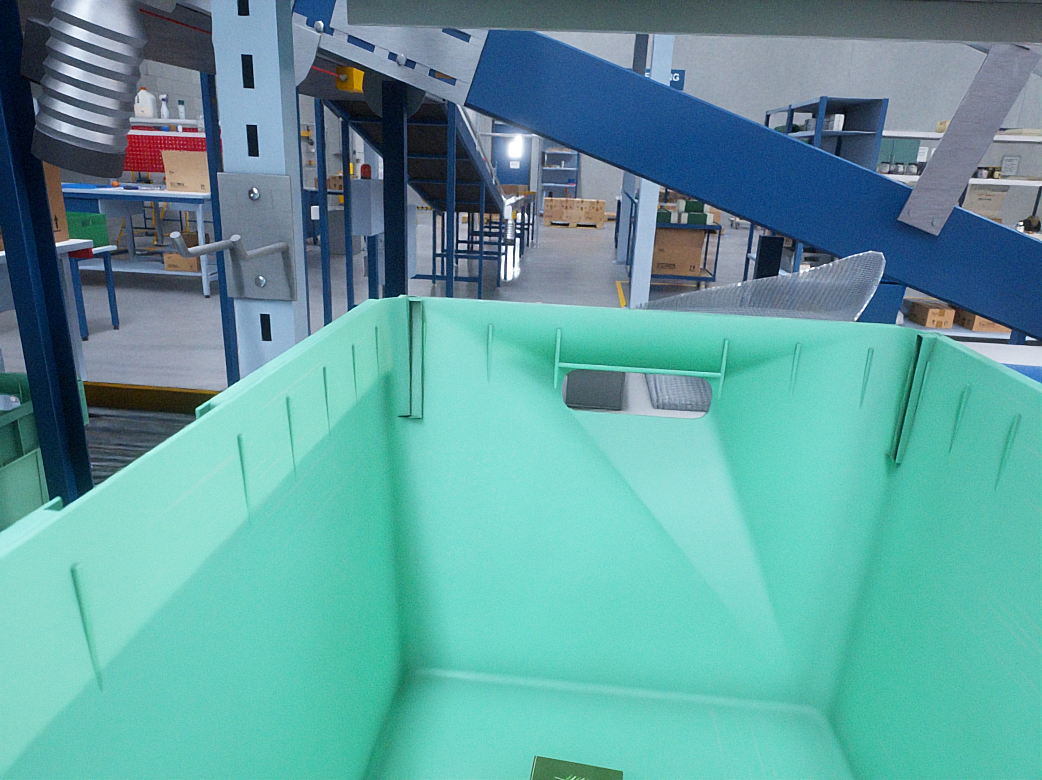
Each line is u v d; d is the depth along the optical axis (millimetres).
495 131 16493
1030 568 355
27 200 1033
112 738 228
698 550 556
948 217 983
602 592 573
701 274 7700
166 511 255
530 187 16772
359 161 16850
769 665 576
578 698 585
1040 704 337
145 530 243
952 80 15275
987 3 625
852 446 523
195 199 6060
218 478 291
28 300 1023
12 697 187
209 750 288
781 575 555
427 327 530
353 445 461
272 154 563
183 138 6956
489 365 532
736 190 998
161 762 255
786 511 541
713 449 534
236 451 306
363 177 4800
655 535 556
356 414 466
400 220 1706
